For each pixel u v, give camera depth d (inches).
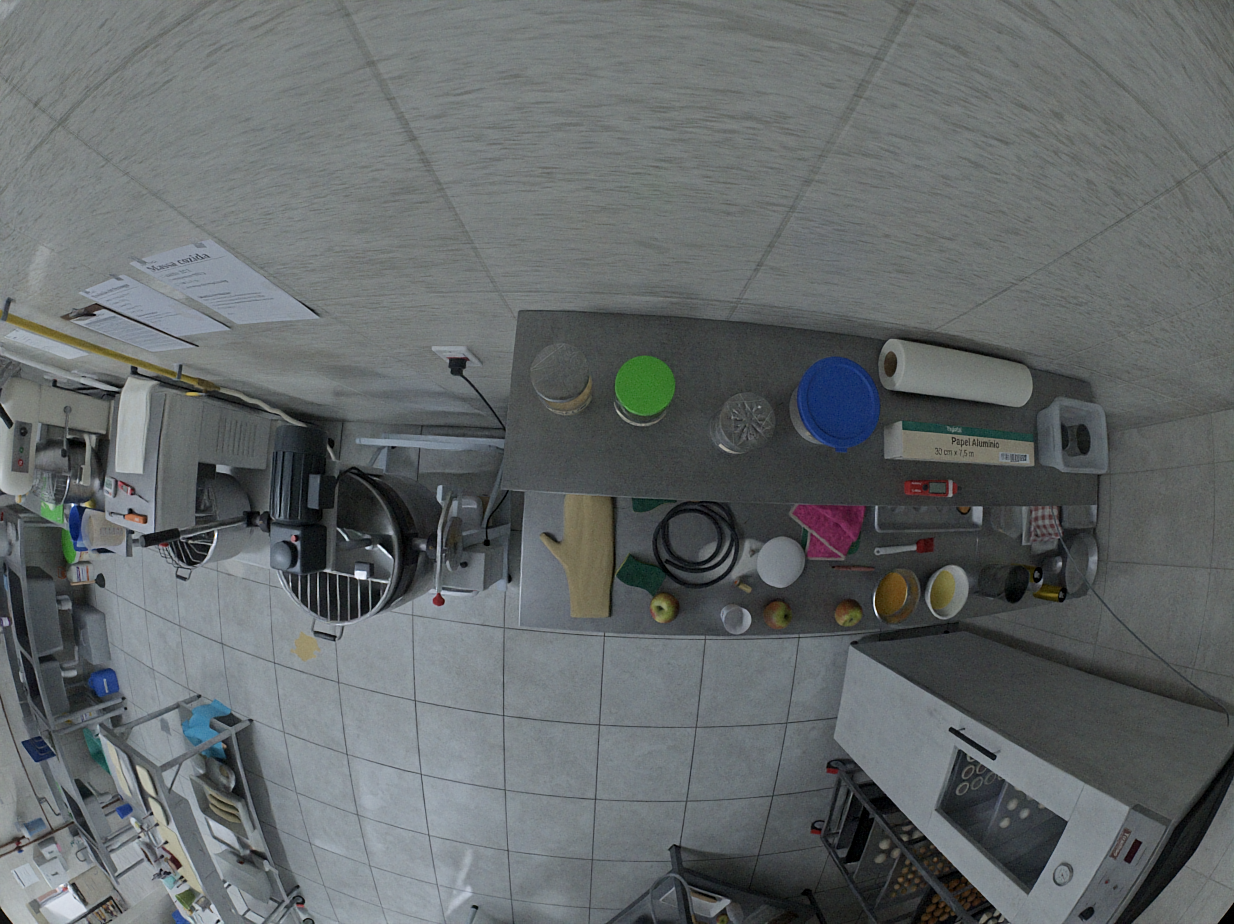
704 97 10.31
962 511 44.66
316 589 47.78
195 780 61.38
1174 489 30.02
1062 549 44.73
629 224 17.42
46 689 44.15
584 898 71.29
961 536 45.32
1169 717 19.08
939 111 8.63
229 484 55.75
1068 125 6.71
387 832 72.97
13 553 45.20
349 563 54.85
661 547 45.63
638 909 63.83
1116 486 41.55
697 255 19.55
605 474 25.94
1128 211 8.33
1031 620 56.41
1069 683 38.62
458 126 11.61
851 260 18.07
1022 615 58.99
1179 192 5.71
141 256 15.19
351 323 28.99
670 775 75.02
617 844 73.18
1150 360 18.60
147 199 11.08
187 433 43.98
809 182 13.40
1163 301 11.90
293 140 10.83
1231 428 19.81
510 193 15.41
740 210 15.73
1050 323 19.03
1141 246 9.53
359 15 6.75
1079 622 45.06
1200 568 23.45
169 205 12.07
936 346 24.30
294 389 51.94
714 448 25.82
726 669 77.27
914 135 9.91
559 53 8.95
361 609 48.65
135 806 38.43
